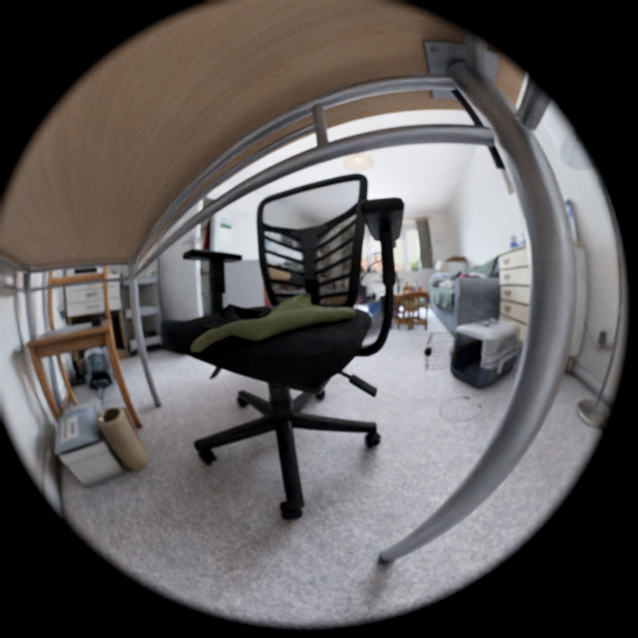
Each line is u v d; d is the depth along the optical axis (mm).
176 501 213
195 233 1380
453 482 230
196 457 405
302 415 519
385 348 1422
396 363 1112
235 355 240
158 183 190
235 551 120
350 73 64
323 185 669
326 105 93
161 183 194
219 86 67
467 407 515
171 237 236
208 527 169
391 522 187
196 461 388
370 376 987
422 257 3796
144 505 147
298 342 238
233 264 1724
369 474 362
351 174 588
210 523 183
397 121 1135
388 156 1835
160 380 894
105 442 207
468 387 648
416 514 185
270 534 186
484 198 1426
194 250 513
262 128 122
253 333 240
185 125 103
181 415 614
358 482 340
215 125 119
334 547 148
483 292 1123
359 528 192
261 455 464
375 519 208
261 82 74
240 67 51
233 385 942
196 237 1377
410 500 234
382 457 417
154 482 243
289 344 234
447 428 451
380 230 363
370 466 391
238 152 152
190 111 86
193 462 380
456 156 1381
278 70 62
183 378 968
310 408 738
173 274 1565
